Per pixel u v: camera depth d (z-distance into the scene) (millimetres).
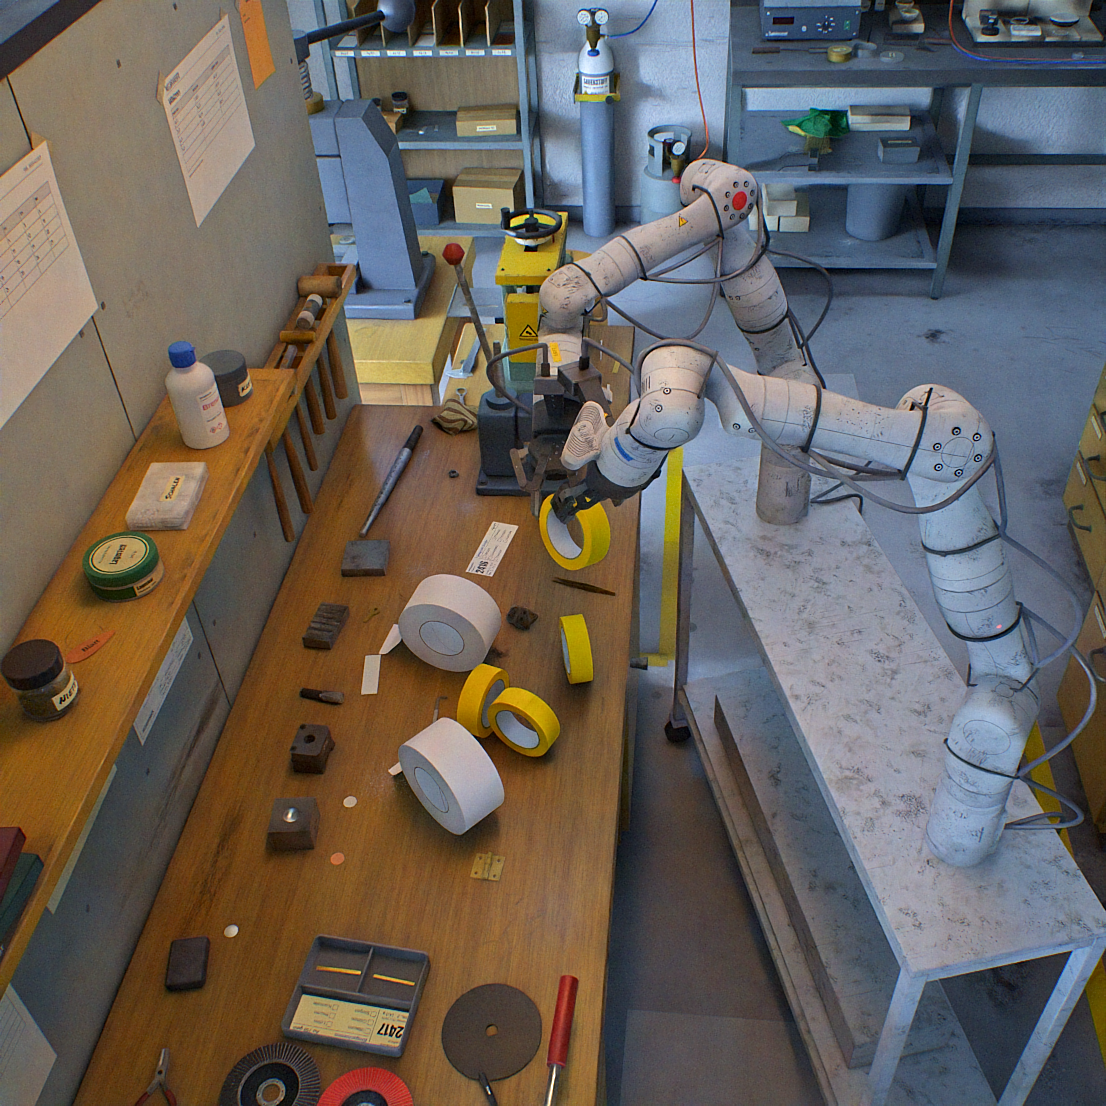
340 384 2316
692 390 1229
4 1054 1288
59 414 1360
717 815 2788
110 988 1533
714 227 1775
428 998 1518
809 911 2232
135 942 1601
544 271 2500
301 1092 1420
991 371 4165
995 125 4745
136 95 1522
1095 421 3200
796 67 4005
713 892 2633
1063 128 4728
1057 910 1611
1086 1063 2314
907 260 4472
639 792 2847
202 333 1756
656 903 2617
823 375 4186
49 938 1376
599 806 1735
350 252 3089
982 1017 2392
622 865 2694
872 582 2117
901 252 4522
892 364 4223
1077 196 4911
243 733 1867
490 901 1622
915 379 4145
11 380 1255
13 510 1272
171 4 1615
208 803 1766
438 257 3273
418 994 1504
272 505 2084
